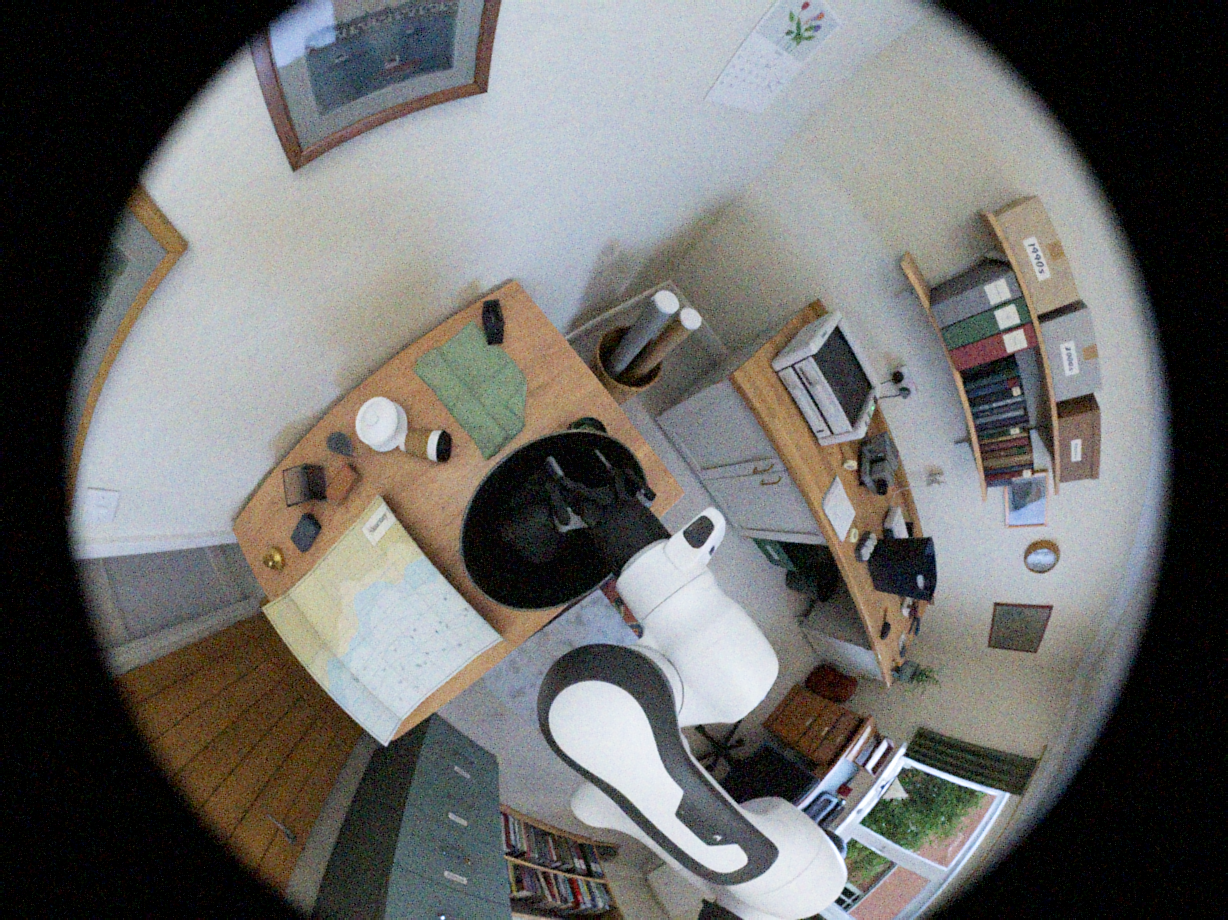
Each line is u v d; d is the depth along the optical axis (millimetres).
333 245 259
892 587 976
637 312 1725
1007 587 740
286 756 355
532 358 694
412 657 518
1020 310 297
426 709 502
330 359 438
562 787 1206
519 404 662
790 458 962
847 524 1035
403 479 573
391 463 568
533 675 641
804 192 799
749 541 1774
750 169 812
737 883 70
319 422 513
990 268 364
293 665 786
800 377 912
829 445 1047
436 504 591
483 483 361
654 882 934
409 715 483
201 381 171
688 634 235
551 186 481
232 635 516
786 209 912
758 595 1757
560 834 1047
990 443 594
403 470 575
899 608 1189
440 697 521
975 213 328
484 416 629
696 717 213
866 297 910
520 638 607
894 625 1165
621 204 689
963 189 309
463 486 615
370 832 304
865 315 963
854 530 1029
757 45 209
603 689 158
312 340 361
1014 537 672
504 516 548
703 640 227
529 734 1228
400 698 474
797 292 1158
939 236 503
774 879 70
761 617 1749
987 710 612
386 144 187
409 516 568
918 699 1222
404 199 292
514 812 1046
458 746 994
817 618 1696
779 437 956
